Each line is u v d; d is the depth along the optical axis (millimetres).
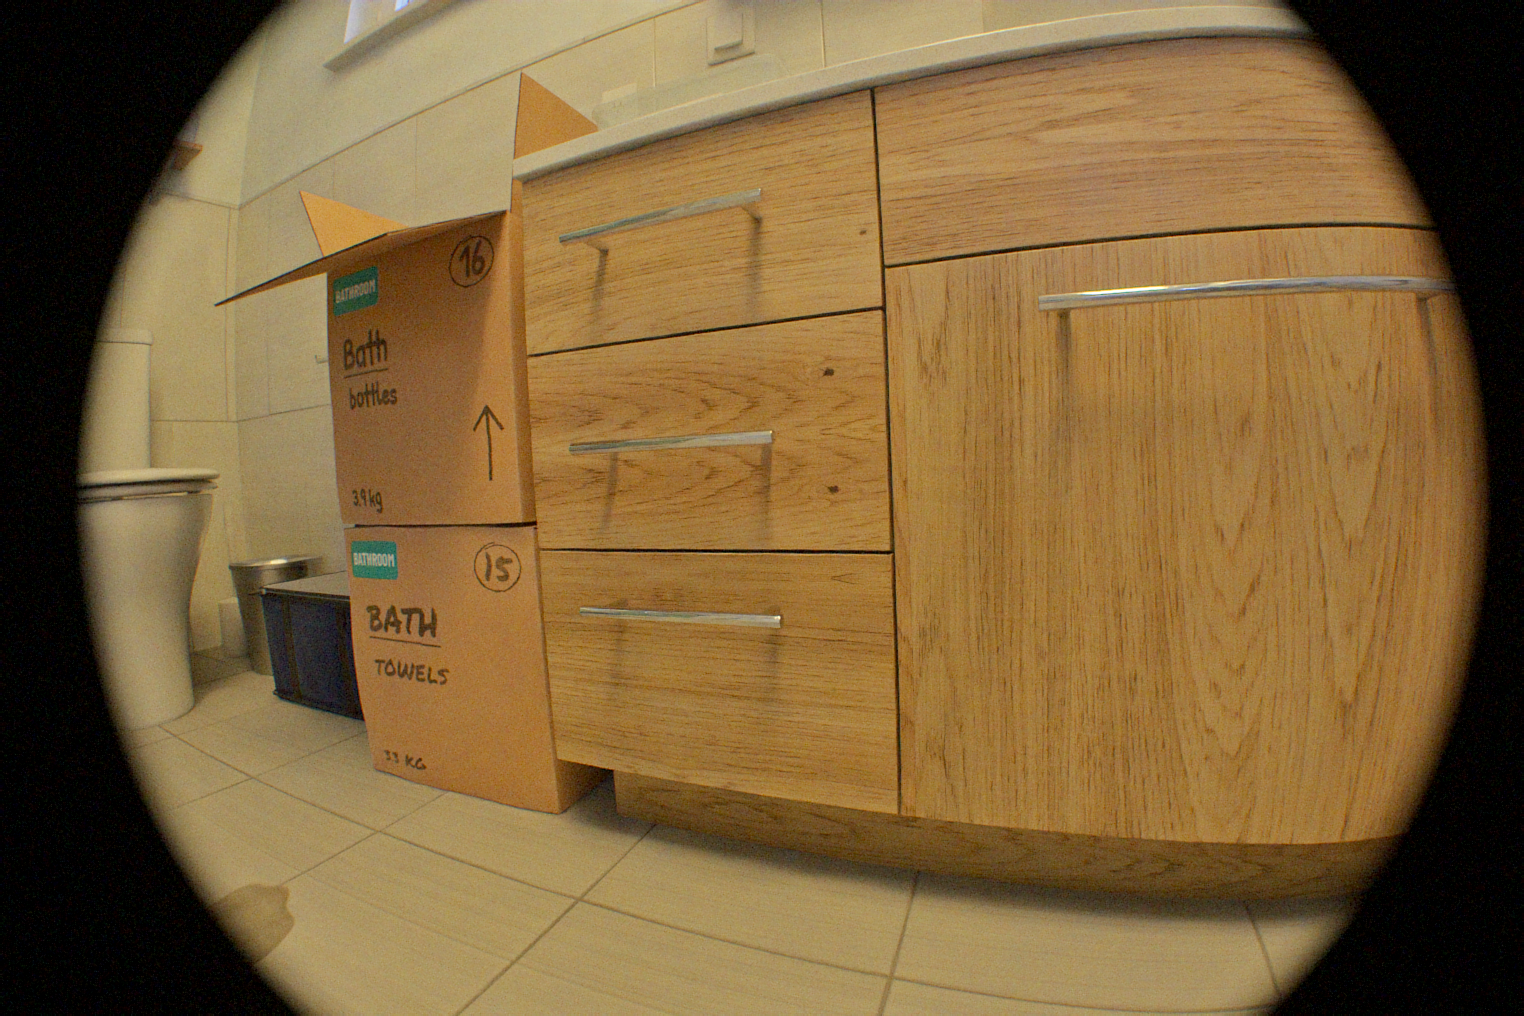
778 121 510
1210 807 429
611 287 579
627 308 574
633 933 512
